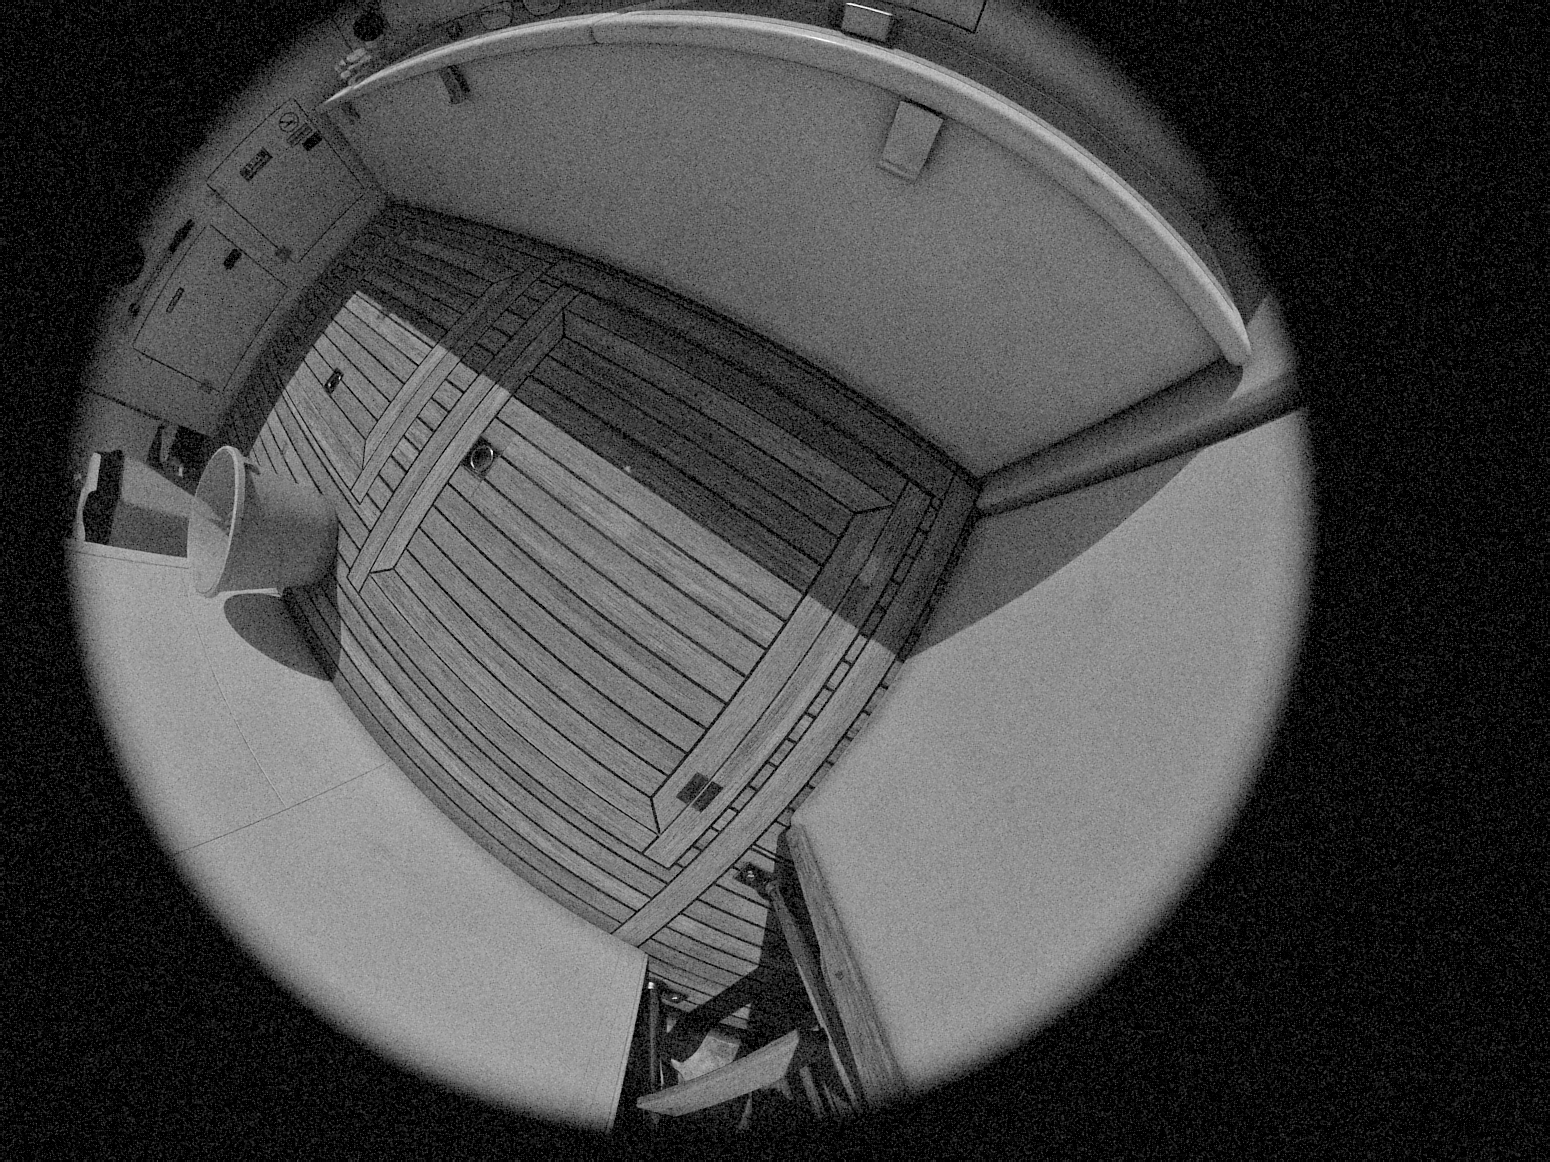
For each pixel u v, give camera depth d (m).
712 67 0.218
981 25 0.126
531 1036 0.175
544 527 0.576
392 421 0.636
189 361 0.504
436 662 0.540
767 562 0.547
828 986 0.207
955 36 0.160
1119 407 0.253
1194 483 0.153
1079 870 0.100
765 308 0.550
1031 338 0.288
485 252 0.715
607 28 0.186
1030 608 0.316
